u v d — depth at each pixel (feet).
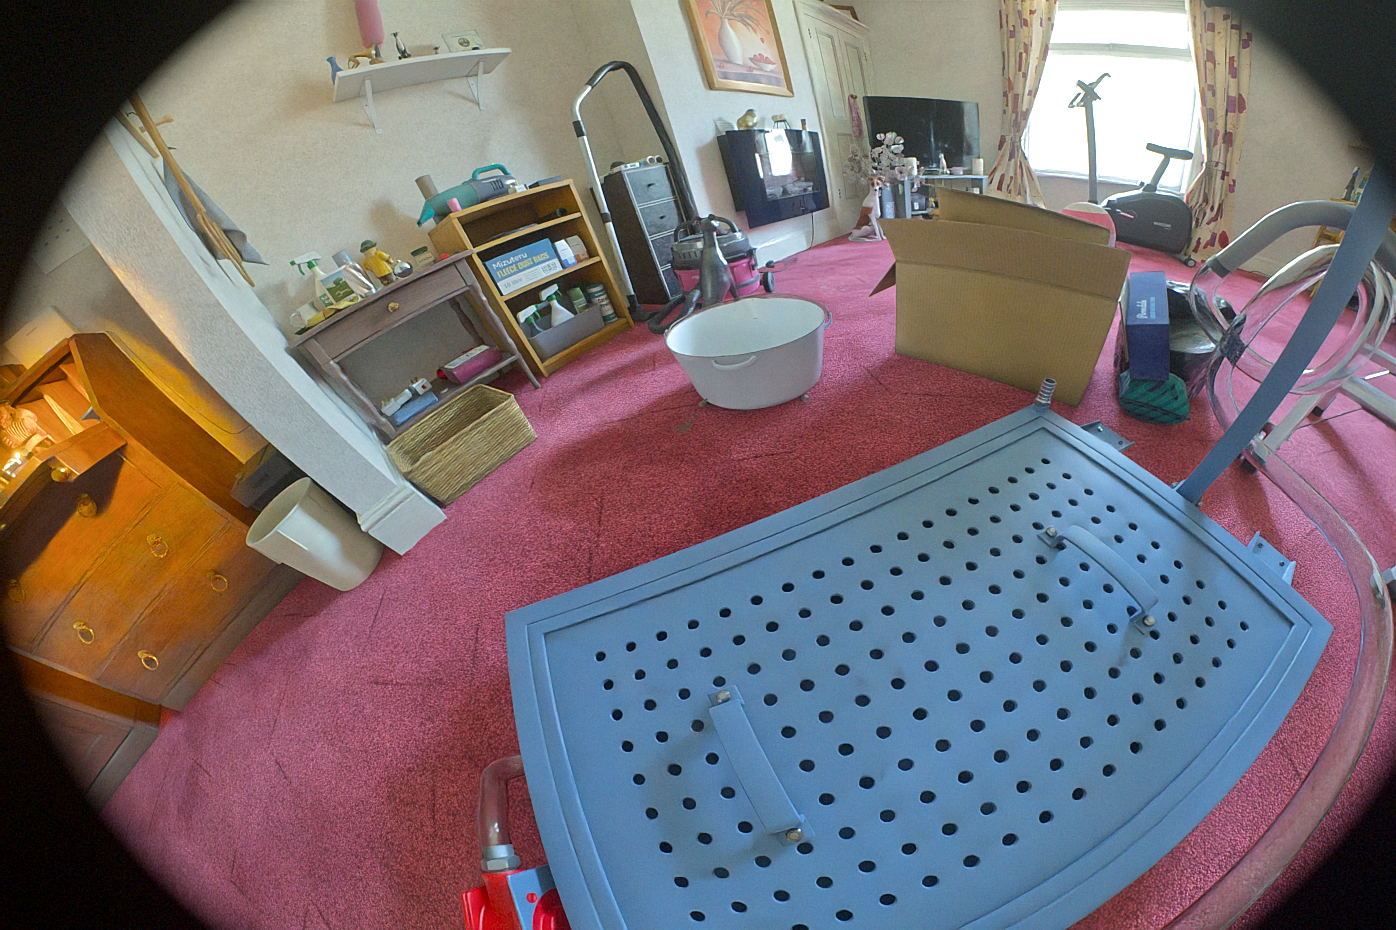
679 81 3.555
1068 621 1.179
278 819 0.943
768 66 4.245
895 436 2.513
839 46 5.000
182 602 1.634
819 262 6.337
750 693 1.017
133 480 1.234
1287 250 3.349
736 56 3.757
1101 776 0.573
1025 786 0.801
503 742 1.436
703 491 2.484
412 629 2.034
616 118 4.138
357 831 0.993
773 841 0.678
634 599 1.322
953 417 2.541
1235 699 0.536
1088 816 0.507
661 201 4.704
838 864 0.601
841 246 7.235
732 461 2.645
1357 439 1.220
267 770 1.195
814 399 3.009
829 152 6.563
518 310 4.770
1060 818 0.533
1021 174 6.392
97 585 0.974
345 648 1.969
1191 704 0.597
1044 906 0.363
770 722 0.940
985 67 4.743
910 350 3.183
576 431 3.376
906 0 3.978
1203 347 1.674
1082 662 0.824
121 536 1.172
